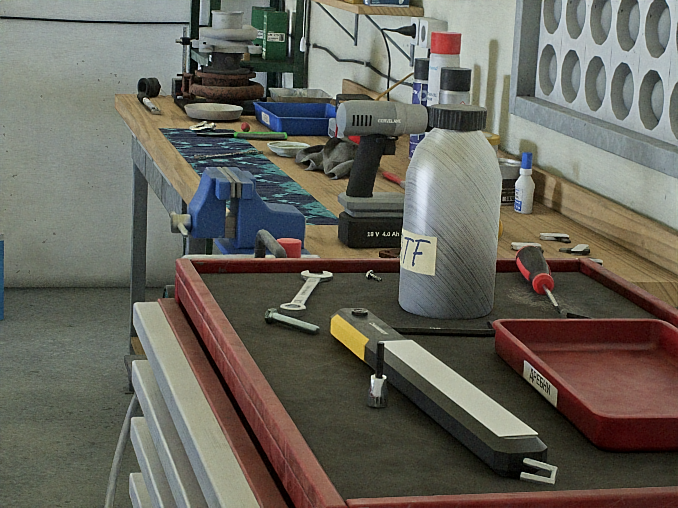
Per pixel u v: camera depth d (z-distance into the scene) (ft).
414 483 3.325
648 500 3.230
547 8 10.615
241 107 13.356
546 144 10.283
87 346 16.646
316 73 16.861
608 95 9.550
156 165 12.127
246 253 7.953
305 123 12.568
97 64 18.686
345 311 4.392
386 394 3.824
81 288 19.137
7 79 18.484
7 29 18.364
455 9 12.158
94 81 18.721
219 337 4.317
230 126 12.945
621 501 3.216
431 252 4.672
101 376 15.614
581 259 5.486
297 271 5.246
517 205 9.722
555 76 10.490
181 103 13.976
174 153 11.373
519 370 4.127
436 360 3.938
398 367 3.928
